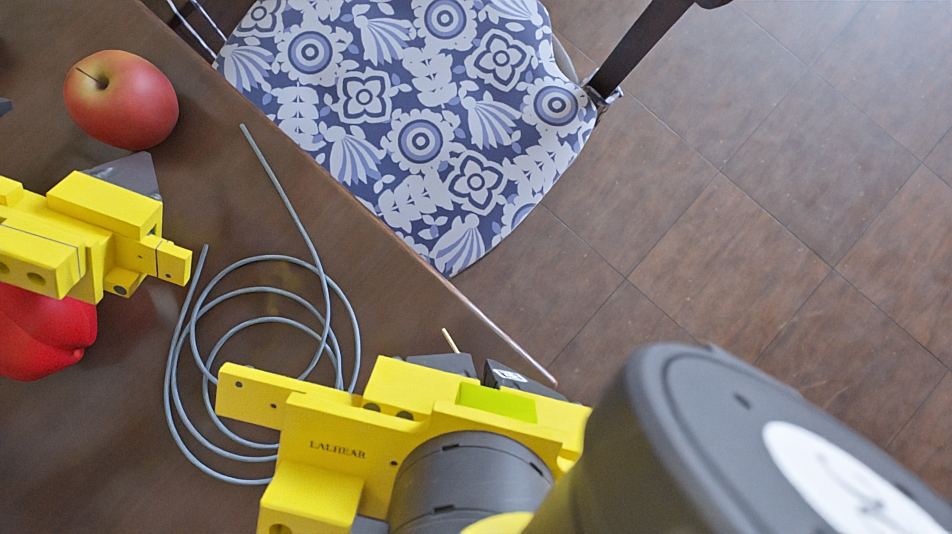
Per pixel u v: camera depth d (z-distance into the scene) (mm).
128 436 357
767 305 1076
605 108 728
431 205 593
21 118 376
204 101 379
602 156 1099
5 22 382
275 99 601
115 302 365
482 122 603
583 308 1069
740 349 1066
